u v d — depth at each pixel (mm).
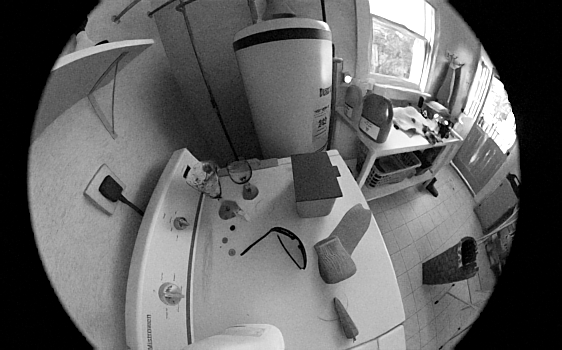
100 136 220
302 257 333
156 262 235
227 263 345
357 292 240
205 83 681
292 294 273
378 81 772
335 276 246
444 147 1008
